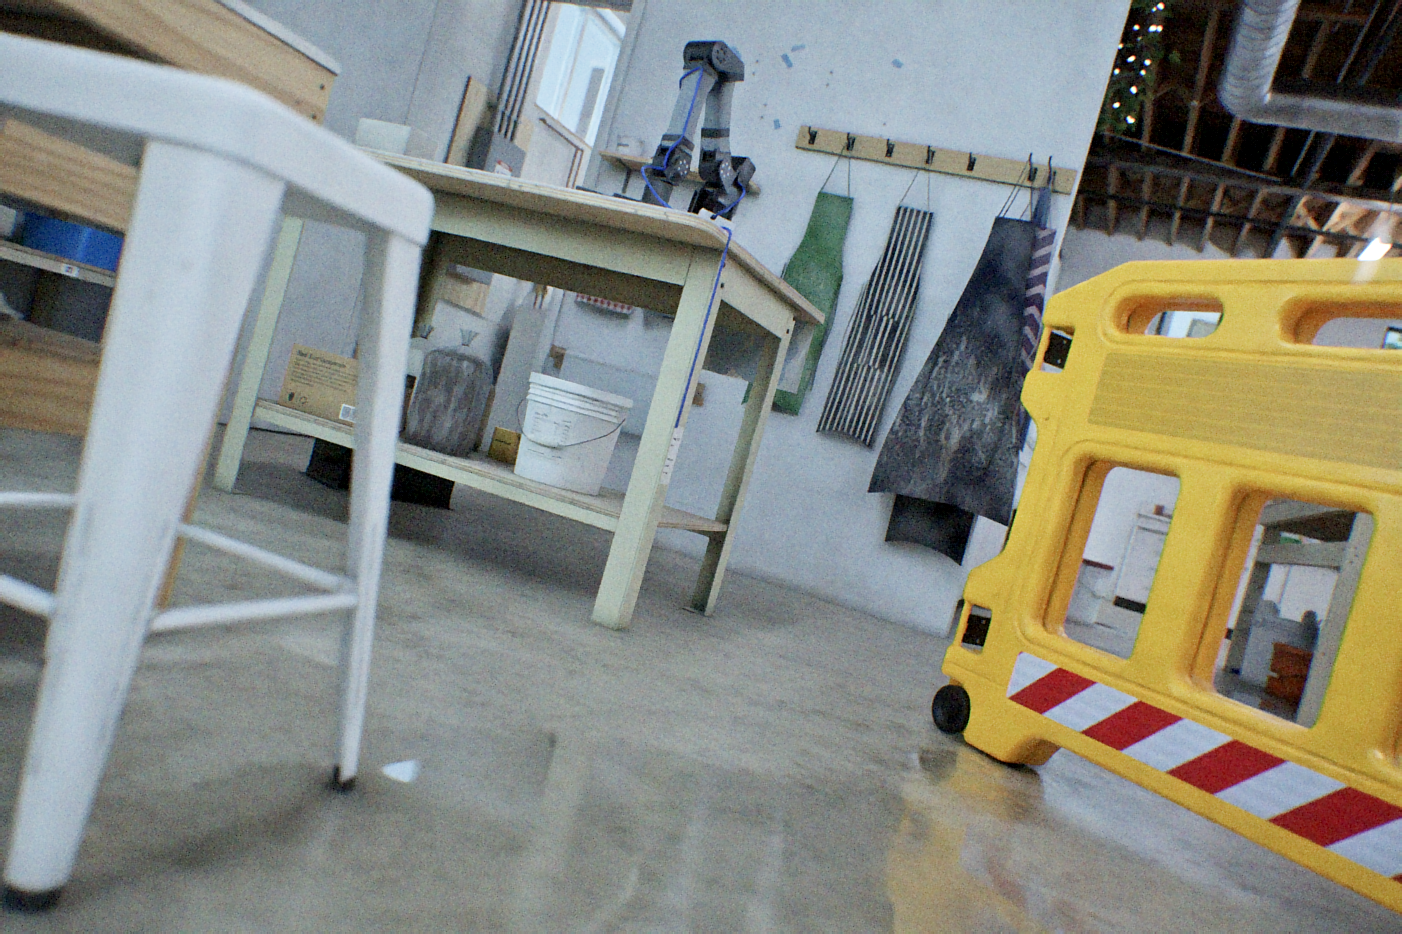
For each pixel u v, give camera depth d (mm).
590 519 2462
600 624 2429
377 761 1258
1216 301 1999
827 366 4147
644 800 1376
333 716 1367
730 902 1139
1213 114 8051
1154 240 10692
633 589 2441
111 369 827
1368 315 1817
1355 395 1716
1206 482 1902
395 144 2728
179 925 821
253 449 3858
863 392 4030
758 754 1733
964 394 3809
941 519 3890
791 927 1120
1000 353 3786
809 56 4258
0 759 1007
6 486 2159
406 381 2842
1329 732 1634
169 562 1517
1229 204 9360
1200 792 1785
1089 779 2235
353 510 1154
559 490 2570
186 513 1521
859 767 1825
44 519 1974
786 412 4189
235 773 1118
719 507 3014
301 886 928
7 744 1041
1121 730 1934
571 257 2517
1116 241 10810
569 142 7087
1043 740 2110
